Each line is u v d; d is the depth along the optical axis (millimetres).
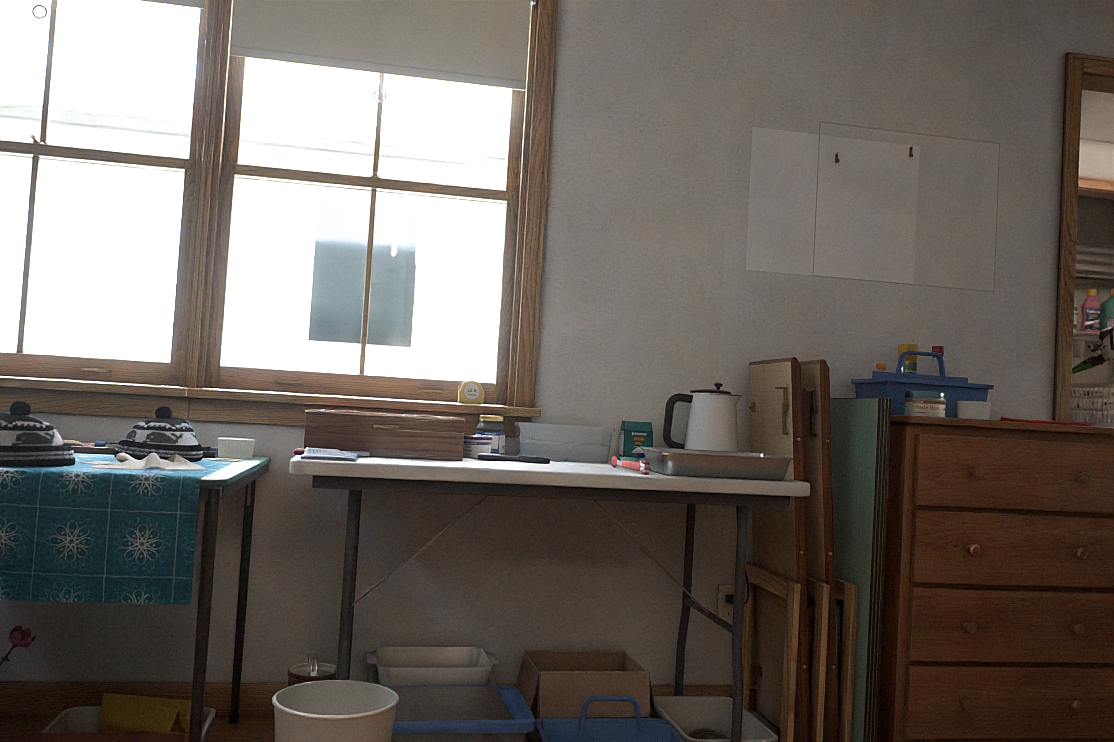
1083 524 2664
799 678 2582
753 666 2890
